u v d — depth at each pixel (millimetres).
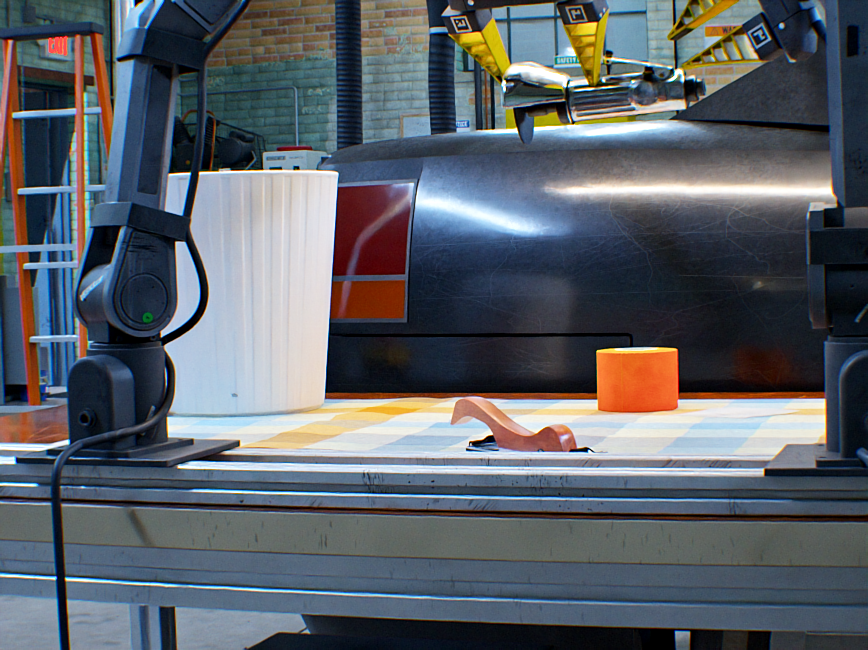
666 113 11957
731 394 2116
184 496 1325
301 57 12766
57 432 1876
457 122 12416
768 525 1179
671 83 1637
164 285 1372
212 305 1954
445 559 1252
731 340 2280
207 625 4202
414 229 2485
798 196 2285
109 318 1355
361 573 1282
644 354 1897
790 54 1539
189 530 1312
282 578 1313
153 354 1381
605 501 1225
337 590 1297
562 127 2567
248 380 1968
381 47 12572
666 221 2336
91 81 11740
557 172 2429
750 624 1195
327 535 1278
